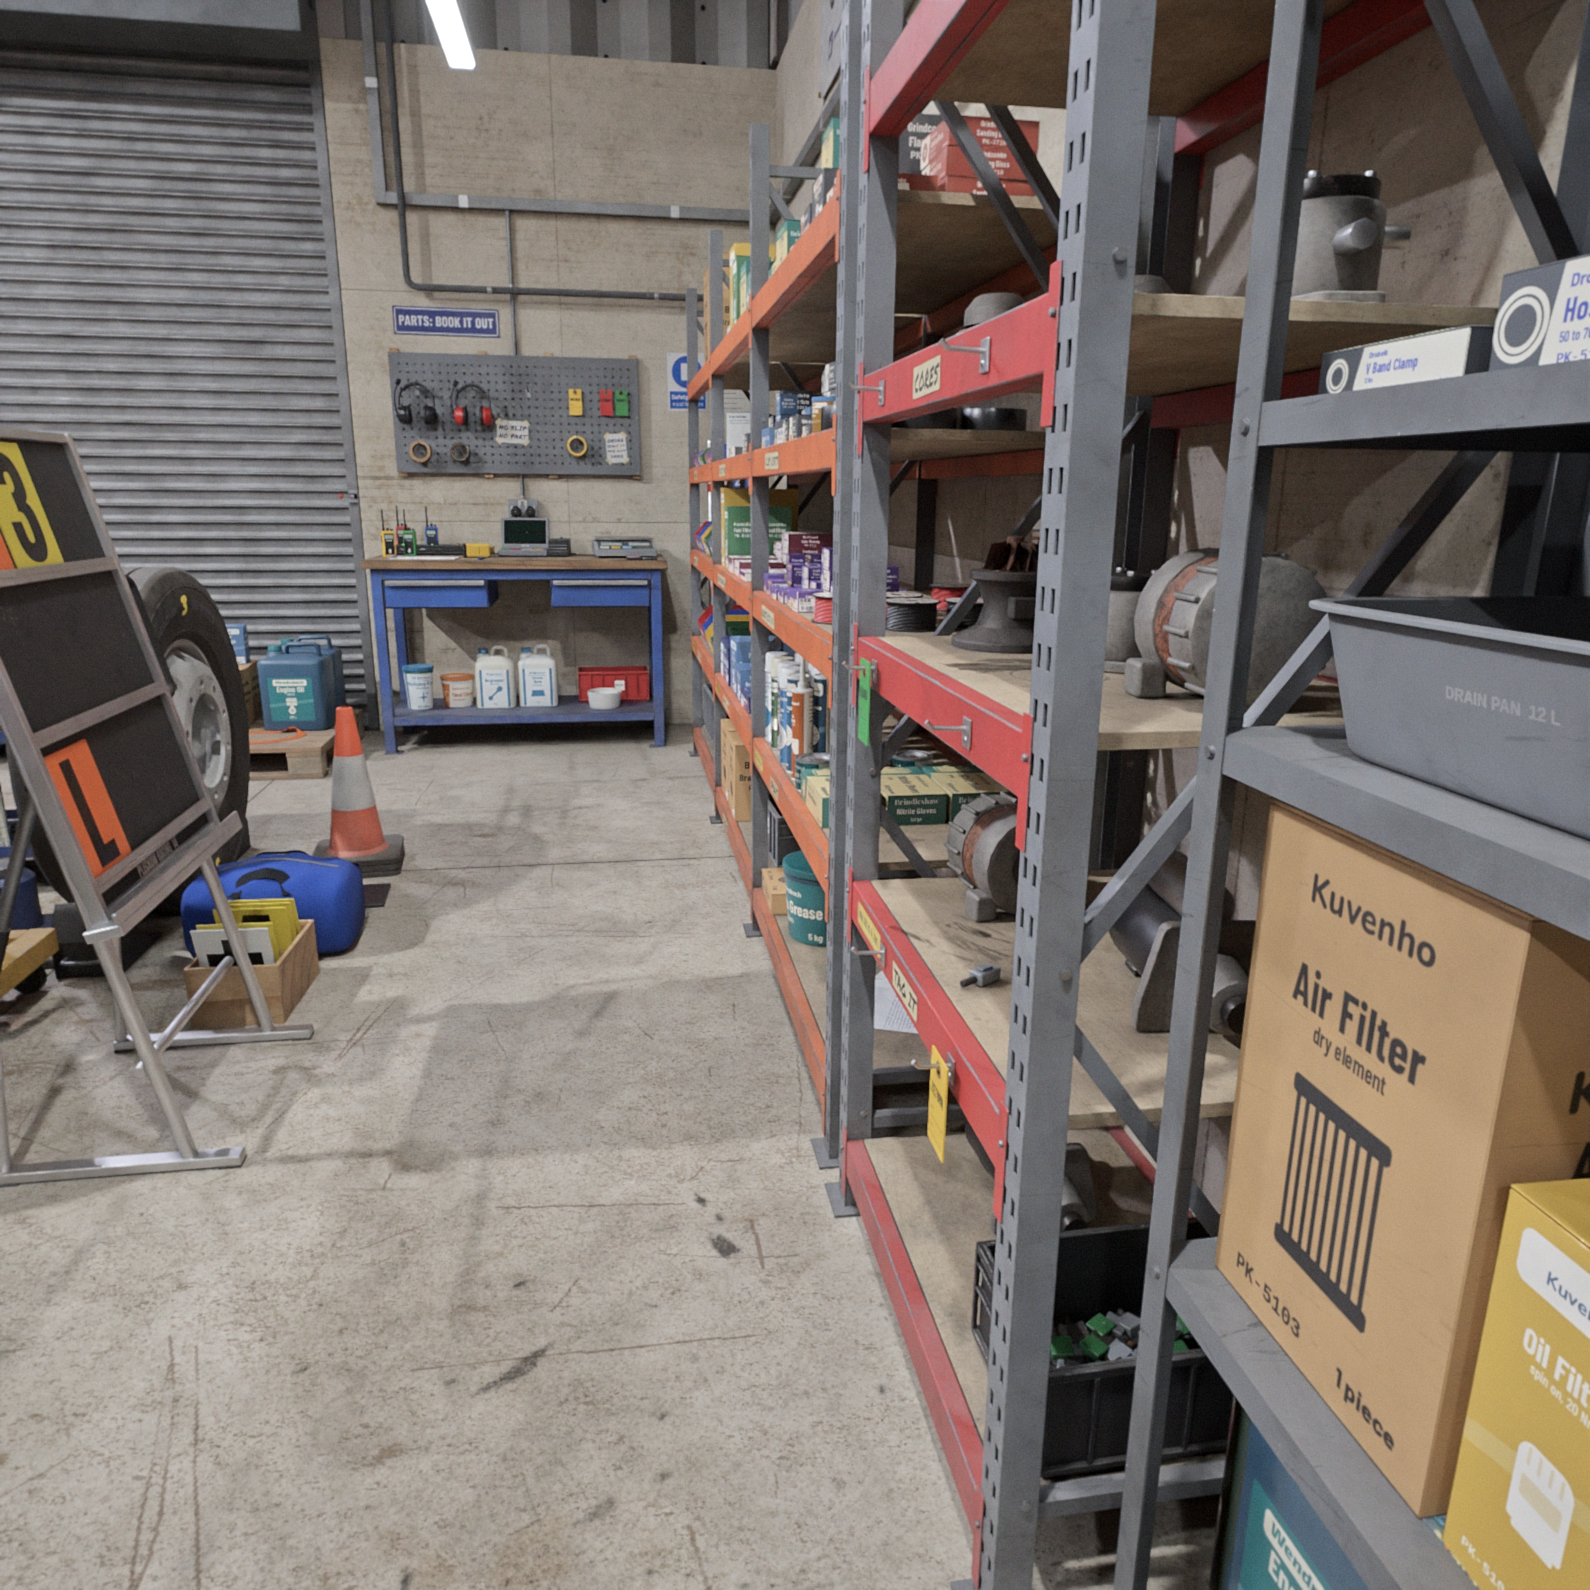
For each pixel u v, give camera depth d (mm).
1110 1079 1110
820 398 2190
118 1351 1670
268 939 2663
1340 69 1316
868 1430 1541
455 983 2926
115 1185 2066
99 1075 2452
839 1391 1607
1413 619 708
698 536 4994
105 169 5207
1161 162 1697
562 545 5623
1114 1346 1423
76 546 2212
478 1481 1456
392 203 5321
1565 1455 651
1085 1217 1665
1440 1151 738
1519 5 1082
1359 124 1313
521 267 5524
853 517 1749
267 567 5752
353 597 5858
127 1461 1482
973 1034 1337
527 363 5593
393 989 2888
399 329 5500
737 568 3582
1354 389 794
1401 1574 732
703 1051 2582
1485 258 1133
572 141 5421
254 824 4296
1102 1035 1331
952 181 1878
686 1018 2744
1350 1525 772
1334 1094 843
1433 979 738
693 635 5343
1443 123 1183
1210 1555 1364
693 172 5541
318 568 5789
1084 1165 1730
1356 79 1315
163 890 2107
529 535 5685
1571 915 576
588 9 5375
